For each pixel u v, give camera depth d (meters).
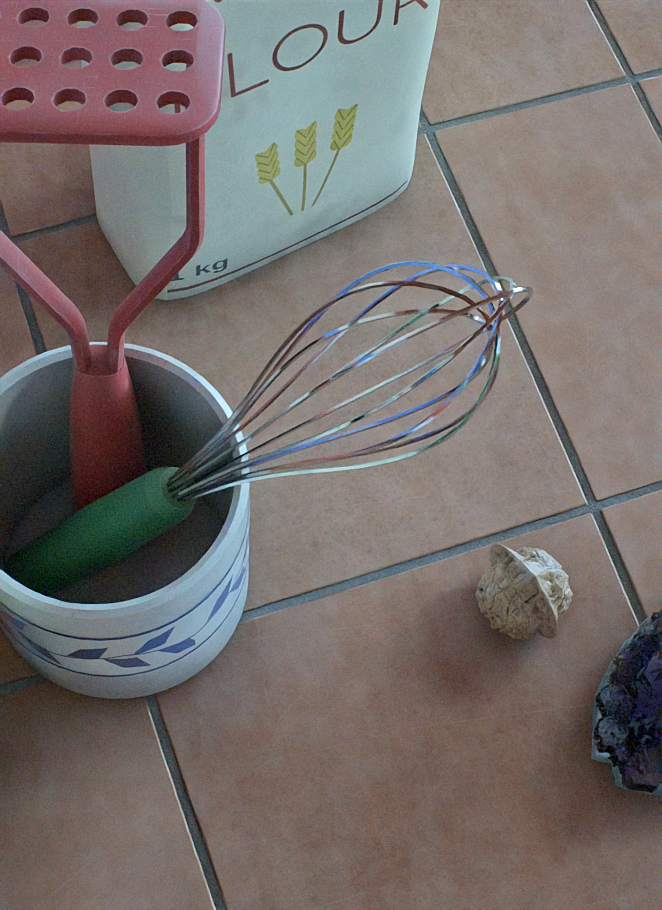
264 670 0.670
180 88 0.464
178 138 0.454
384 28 0.620
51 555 0.625
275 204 0.690
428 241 0.751
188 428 0.631
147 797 0.647
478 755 0.659
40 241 0.743
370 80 0.646
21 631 0.602
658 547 0.697
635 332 0.737
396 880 0.638
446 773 0.656
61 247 0.742
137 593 0.673
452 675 0.672
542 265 0.749
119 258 0.739
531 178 0.767
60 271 0.737
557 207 0.761
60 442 0.655
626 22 0.806
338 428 0.497
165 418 0.636
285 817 0.647
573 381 0.726
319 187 0.696
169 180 0.638
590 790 0.655
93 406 0.590
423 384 0.723
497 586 0.656
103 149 0.676
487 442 0.713
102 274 0.738
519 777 0.657
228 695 0.665
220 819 0.645
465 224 0.756
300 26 0.591
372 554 0.691
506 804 0.652
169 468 0.586
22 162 0.759
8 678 0.664
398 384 0.722
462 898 0.636
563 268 0.749
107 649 0.590
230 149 0.631
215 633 0.636
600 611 0.685
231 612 0.641
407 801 0.651
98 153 0.687
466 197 0.761
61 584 0.636
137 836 0.641
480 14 0.804
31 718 0.658
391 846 0.644
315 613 0.680
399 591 0.685
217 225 0.682
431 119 0.778
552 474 0.709
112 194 0.698
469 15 0.803
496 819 0.649
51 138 0.453
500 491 0.705
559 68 0.793
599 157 0.773
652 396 0.725
